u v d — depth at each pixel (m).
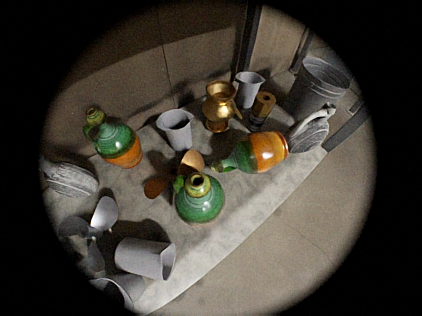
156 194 0.502
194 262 0.461
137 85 0.593
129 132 0.510
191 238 0.496
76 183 0.427
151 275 0.358
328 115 0.449
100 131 0.449
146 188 0.529
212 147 0.669
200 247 0.483
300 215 0.704
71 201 0.538
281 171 0.619
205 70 0.761
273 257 0.617
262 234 0.664
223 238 0.497
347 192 0.758
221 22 0.594
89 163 0.620
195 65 0.699
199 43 0.619
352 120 0.499
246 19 0.594
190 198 0.368
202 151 0.658
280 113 0.779
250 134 0.521
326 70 0.788
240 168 0.532
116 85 0.535
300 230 0.670
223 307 0.524
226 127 0.716
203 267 0.454
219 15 0.559
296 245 0.639
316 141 0.527
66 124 0.501
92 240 0.439
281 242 0.647
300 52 1.136
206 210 0.373
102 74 0.471
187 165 0.574
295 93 0.814
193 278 0.438
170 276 0.409
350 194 0.752
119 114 0.636
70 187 0.419
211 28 0.592
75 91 0.446
